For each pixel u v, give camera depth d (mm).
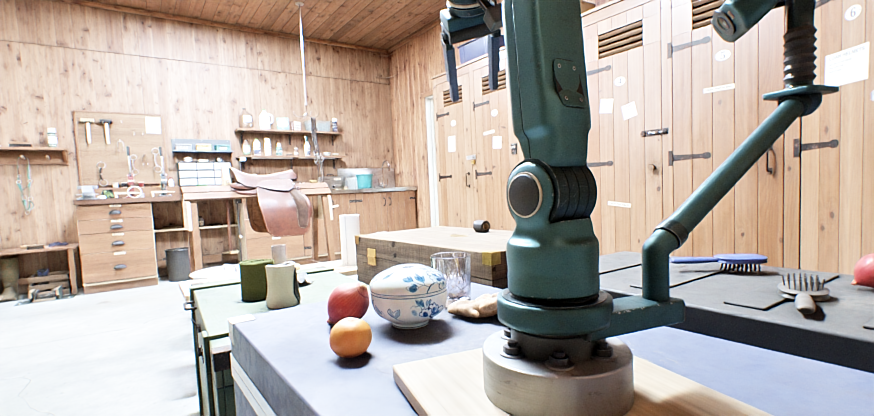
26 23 4149
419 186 5924
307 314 834
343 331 589
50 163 4258
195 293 1521
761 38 2133
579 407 372
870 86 1683
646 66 2615
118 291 4124
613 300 449
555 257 393
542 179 397
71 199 4373
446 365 516
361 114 6145
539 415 380
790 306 815
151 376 2084
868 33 1682
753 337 769
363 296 741
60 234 4332
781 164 2104
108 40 4506
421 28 5546
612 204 2869
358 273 2068
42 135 4236
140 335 2732
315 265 2433
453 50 671
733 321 794
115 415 1716
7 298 3851
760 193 2184
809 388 462
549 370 386
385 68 6341
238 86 5224
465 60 4223
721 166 501
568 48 411
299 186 3295
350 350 586
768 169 2147
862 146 1727
